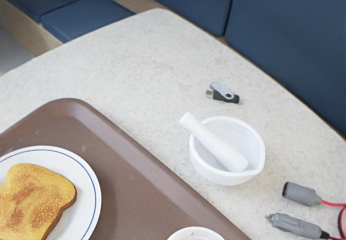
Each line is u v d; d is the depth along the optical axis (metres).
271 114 0.506
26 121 0.479
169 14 0.628
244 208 0.437
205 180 0.454
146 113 0.504
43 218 0.399
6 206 0.407
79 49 0.577
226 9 0.890
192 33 0.596
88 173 0.433
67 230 0.407
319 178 0.456
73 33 1.053
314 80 0.800
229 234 0.405
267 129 0.492
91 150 0.472
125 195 0.442
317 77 0.786
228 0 0.859
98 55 0.568
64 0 1.169
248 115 0.504
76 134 0.485
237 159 0.417
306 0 0.662
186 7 1.004
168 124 0.495
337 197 0.444
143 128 0.492
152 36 0.591
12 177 0.425
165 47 0.575
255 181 0.453
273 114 0.506
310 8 0.668
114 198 0.440
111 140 0.472
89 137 0.482
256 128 0.493
